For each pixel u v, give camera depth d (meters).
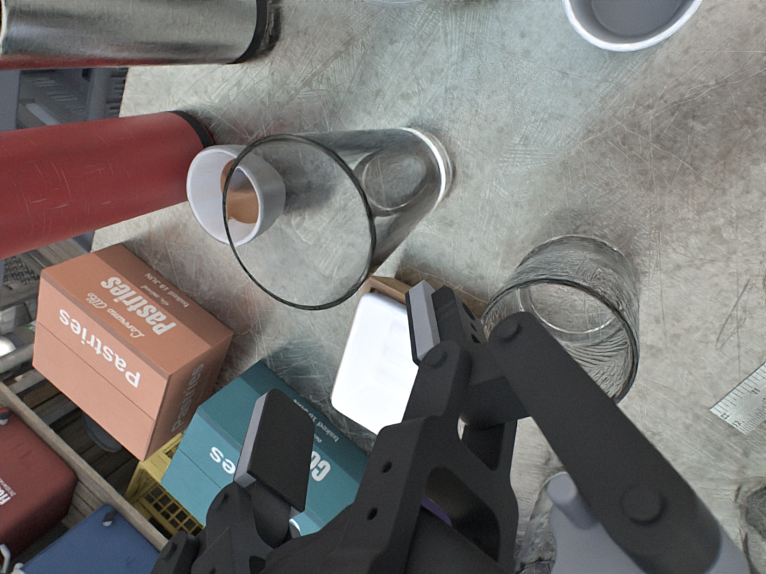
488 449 0.121
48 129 0.354
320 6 0.373
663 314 0.343
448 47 0.345
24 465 1.682
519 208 0.361
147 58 0.326
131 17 0.293
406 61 0.360
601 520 0.071
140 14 0.297
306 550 0.109
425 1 0.341
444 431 0.106
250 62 0.414
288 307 0.485
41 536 1.800
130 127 0.397
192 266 0.522
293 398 0.510
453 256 0.394
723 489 0.365
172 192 0.426
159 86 0.462
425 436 0.102
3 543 1.578
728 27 0.279
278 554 0.116
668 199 0.319
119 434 0.526
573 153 0.334
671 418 0.364
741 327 0.326
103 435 2.085
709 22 0.282
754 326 0.322
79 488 1.775
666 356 0.351
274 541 0.146
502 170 0.357
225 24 0.356
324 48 0.383
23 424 1.773
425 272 0.410
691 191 0.313
